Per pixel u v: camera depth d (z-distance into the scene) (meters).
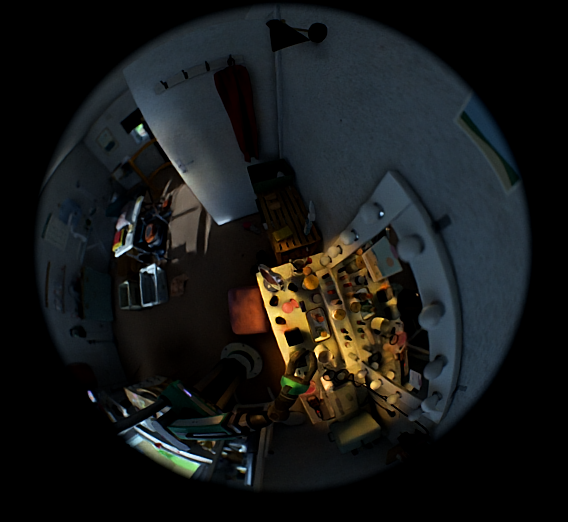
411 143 0.159
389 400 0.208
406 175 0.215
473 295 0.090
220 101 0.521
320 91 0.297
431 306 0.156
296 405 0.849
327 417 0.456
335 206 0.598
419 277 0.209
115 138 0.974
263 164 0.972
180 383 0.378
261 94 0.561
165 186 2.202
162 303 1.437
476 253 0.088
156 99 0.279
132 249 1.392
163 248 1.715
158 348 1.195
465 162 0.065
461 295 0.122
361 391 0.518
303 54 0.186
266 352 1.281
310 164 0.672
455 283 0.132
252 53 0.245
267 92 0.555
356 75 0.142
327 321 0.715
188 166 0.884
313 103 0.377
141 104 0.236
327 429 0.509
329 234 0.758
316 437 0.434
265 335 1.351
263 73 0.408
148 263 1.521
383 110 0.167
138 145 1.616
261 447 0.293
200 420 0.207
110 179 1.513
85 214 0.923
